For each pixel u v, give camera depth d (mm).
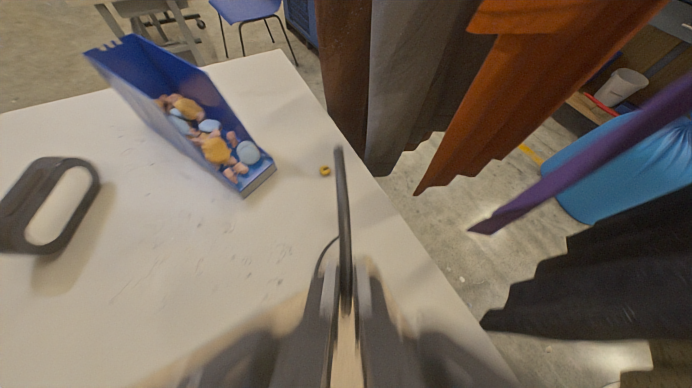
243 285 403
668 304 197
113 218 448
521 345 1174
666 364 357
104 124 559
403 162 1699
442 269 1338
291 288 405
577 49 358
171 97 545
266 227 456
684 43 1698
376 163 639
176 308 381
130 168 504
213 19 2501
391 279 421
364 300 94
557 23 234
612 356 1173
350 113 636
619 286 283
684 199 358
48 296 380
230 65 695
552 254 1418
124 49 472
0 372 331
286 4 2249
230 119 477
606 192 1346
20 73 1933
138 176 496
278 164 530
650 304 234
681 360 346
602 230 474
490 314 485
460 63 499
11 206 357
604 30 336
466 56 484
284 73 691
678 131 1120
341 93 572
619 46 452
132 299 384
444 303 407
